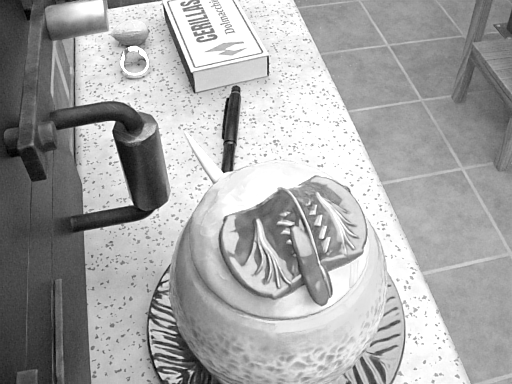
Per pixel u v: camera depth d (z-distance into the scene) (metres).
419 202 1.589
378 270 0.268
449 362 0.325
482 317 1.360
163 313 0.331
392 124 1.787
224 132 0.442
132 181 0.321
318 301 0.237
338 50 2.031
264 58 0.474
